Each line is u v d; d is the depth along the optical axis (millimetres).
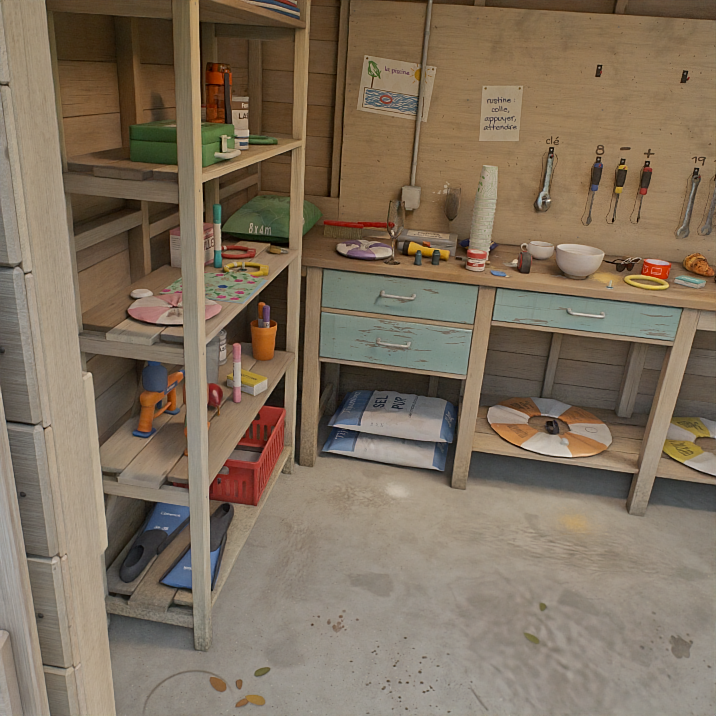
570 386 3034
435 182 2737
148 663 1795
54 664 591
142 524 2119
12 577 493
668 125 2523
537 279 2323
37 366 491
